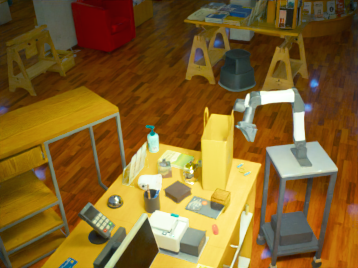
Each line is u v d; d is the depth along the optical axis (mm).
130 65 6170
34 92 5418
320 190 3653
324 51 6370
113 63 6260
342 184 3710
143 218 1594
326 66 5893
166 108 5016
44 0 5988
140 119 4817
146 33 7364
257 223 3344
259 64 6031
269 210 3466
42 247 3120
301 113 2407
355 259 2995
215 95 5257
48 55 6244
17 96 5442
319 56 6210
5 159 2780
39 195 2999
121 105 5123
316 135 4399
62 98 3164
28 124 2852
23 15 8659
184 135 4494
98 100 3114
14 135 2737
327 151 4146
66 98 3162
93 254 1938
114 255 1443
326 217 2693
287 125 4590
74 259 1913
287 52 4856
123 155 3214
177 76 5780
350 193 3603
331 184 2551
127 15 6787
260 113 4834
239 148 4249
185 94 5310
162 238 1893
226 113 4862
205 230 1934
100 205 2225
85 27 6504
